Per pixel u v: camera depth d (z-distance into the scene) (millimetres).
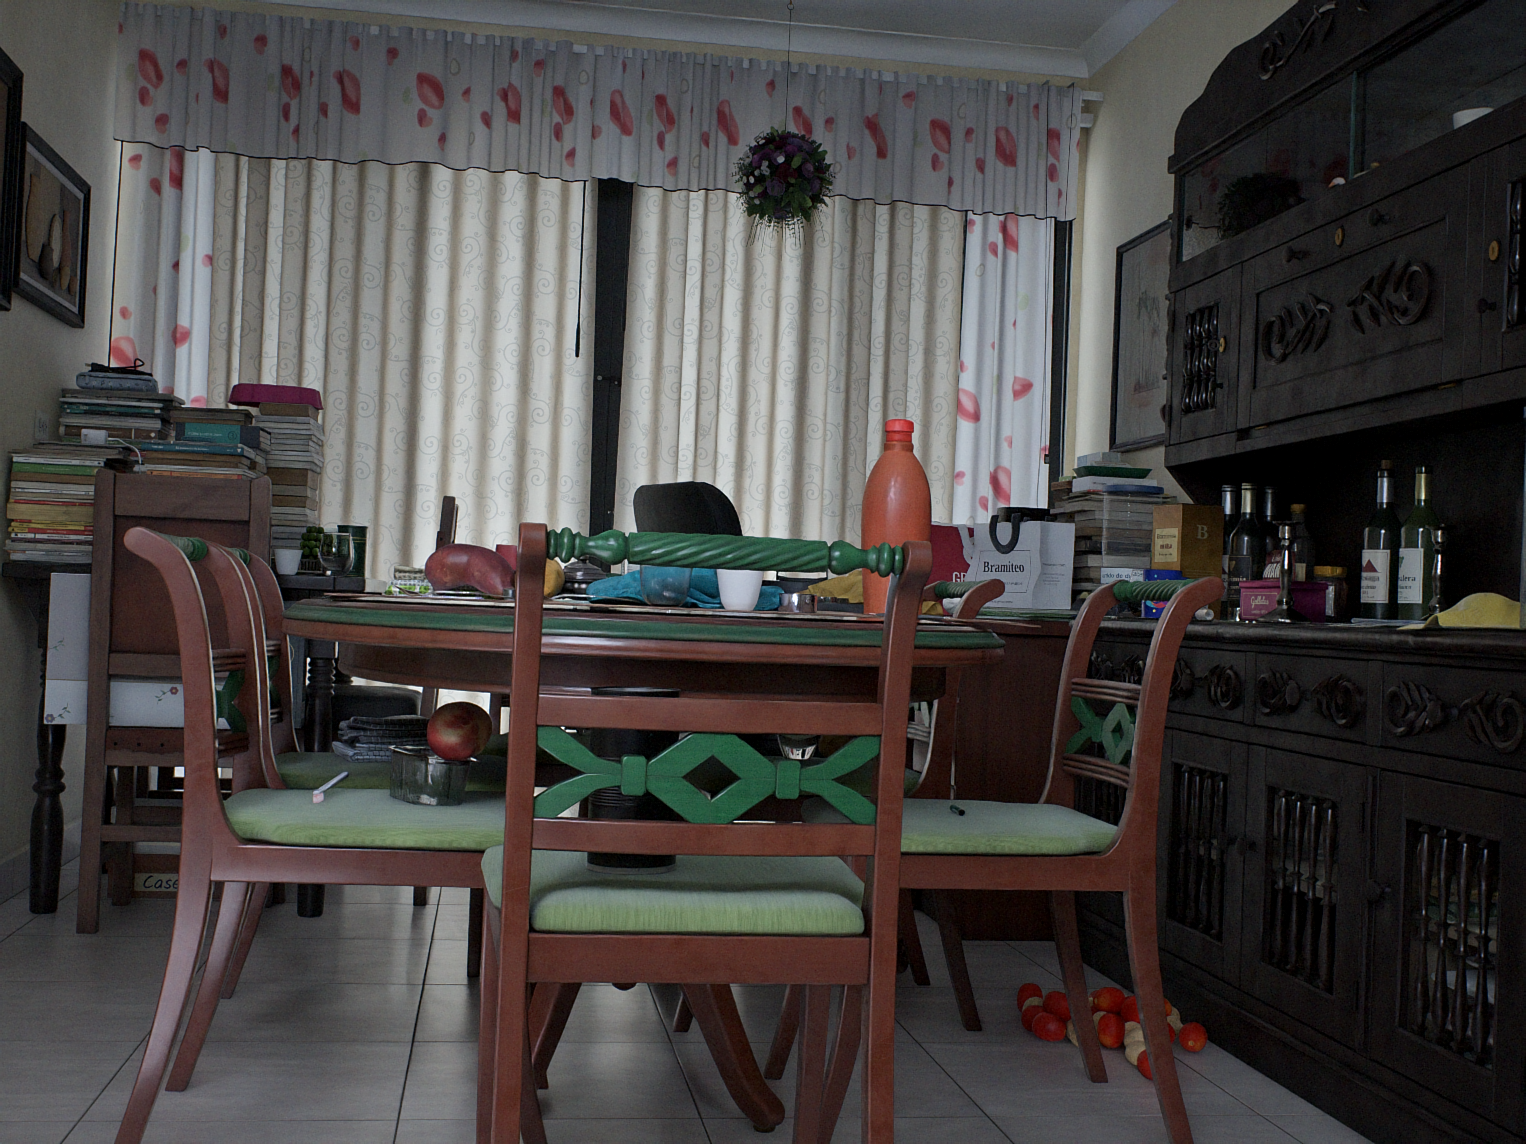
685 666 2089
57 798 3954
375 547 4992
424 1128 2470
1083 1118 2653
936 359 5238
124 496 3735
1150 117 4894
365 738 2994
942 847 2421
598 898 1766
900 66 5341
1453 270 2717
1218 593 2501
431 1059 2839
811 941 1774
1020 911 4092
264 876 2250
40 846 3923
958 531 4713
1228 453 3528
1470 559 3146
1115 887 2474
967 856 2437
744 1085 2535
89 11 4506
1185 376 3786
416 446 5055
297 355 4929
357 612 2180
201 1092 2600
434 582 2595
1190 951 3248
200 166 4912
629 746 1877
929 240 5299
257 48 4867
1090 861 2468
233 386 4519
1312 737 2802
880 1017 1774
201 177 4912
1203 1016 3204
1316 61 3185
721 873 1909
